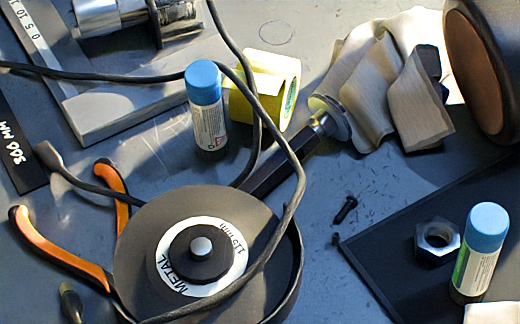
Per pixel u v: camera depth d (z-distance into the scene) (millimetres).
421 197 769
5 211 769
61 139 806
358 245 741
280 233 640
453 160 788
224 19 876
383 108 793
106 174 771
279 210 765
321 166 787
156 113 814
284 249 651
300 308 718
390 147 796
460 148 794
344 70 813
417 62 770
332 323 711
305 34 865
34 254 747
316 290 726
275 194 773
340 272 734
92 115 798
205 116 741
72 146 802
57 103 827
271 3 886
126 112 799
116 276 642
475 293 696
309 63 846
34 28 865
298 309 718
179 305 629
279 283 637
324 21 873
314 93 816
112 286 719
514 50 702
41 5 881
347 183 778
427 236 741
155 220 665
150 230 660
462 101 821
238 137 804
